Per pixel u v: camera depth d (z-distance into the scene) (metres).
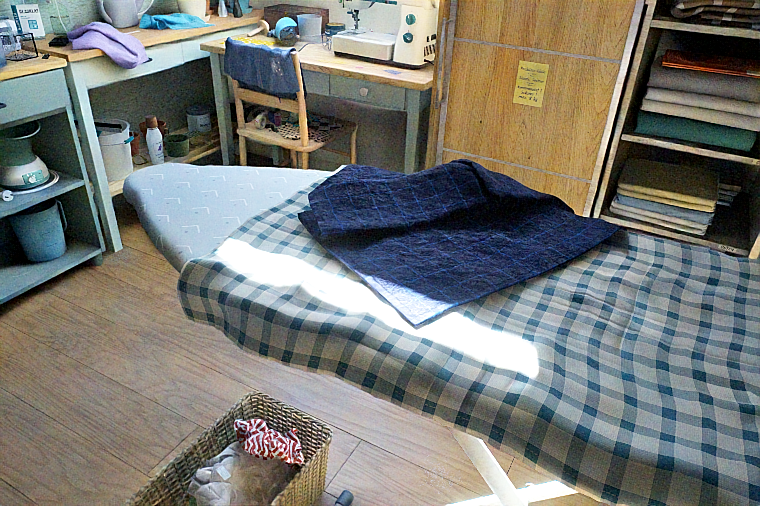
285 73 2.097
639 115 1.791
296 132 2.355
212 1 2.908
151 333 1.961
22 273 2.101
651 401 0.544
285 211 0.844
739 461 0.483
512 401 0.533
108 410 1.663
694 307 0.677
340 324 0.610
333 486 1.475
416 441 1.608
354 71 2.106
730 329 0.646
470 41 1.875
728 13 1.583
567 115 1.832
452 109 2.013
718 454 0.493
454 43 1.905
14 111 1.807
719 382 0.572
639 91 1.977
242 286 0.678
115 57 2.085
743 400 0.550
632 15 1.623
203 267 0.700
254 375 1.807
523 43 1.799
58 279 2.213
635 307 0.675
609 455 0.485
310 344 0.607
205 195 0.894
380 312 0.647
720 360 0.601
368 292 0.680
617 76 1.707
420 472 1.521
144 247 2.436
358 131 2.956
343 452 1.567
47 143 2.124
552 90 1.820
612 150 1.842
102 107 2.530
